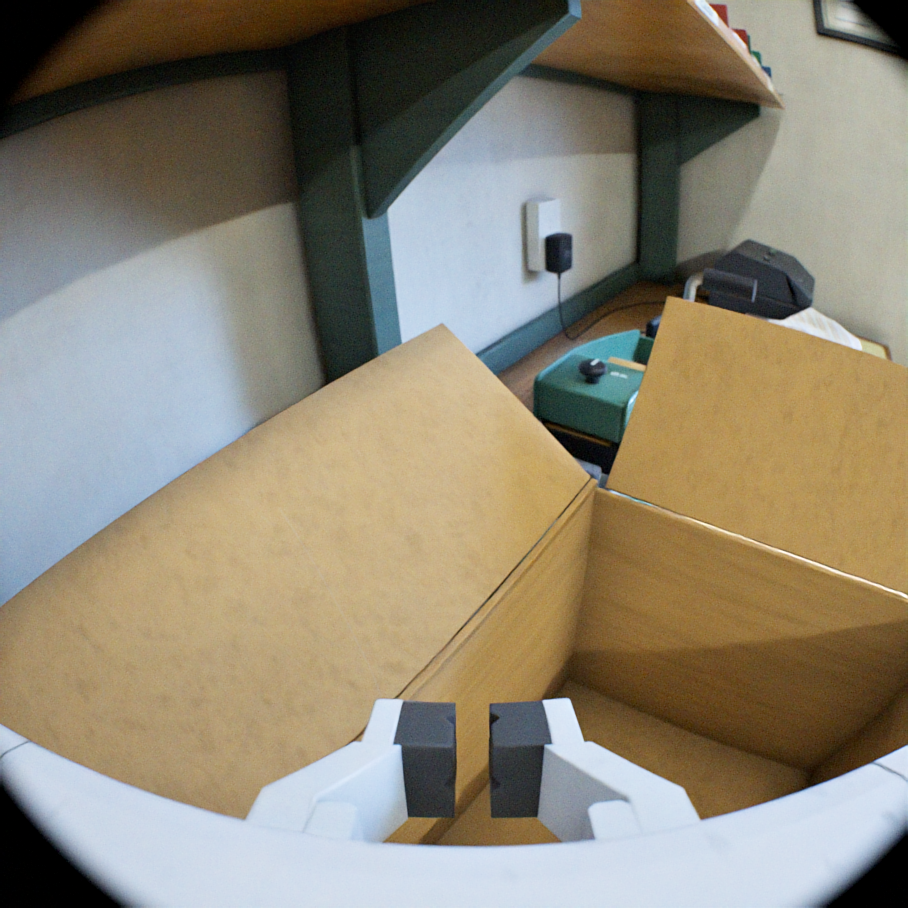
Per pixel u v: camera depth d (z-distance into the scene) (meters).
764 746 0.296
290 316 0.522
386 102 0.352
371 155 0.390
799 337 0.245
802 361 0.242
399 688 0.183
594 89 0.856
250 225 0.443
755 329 0.258
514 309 0.869
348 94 0.359
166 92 0.311
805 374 0.240
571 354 0.558
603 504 0.283
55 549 0.358
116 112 0.283
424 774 0.073
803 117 0.830
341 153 0.395
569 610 0.321
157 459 0.439
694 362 0.272
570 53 0.536
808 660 0.241
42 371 0.316
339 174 0.409
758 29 0.760
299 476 0.208
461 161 0.646
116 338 0.369
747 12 0.747
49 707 0.114
